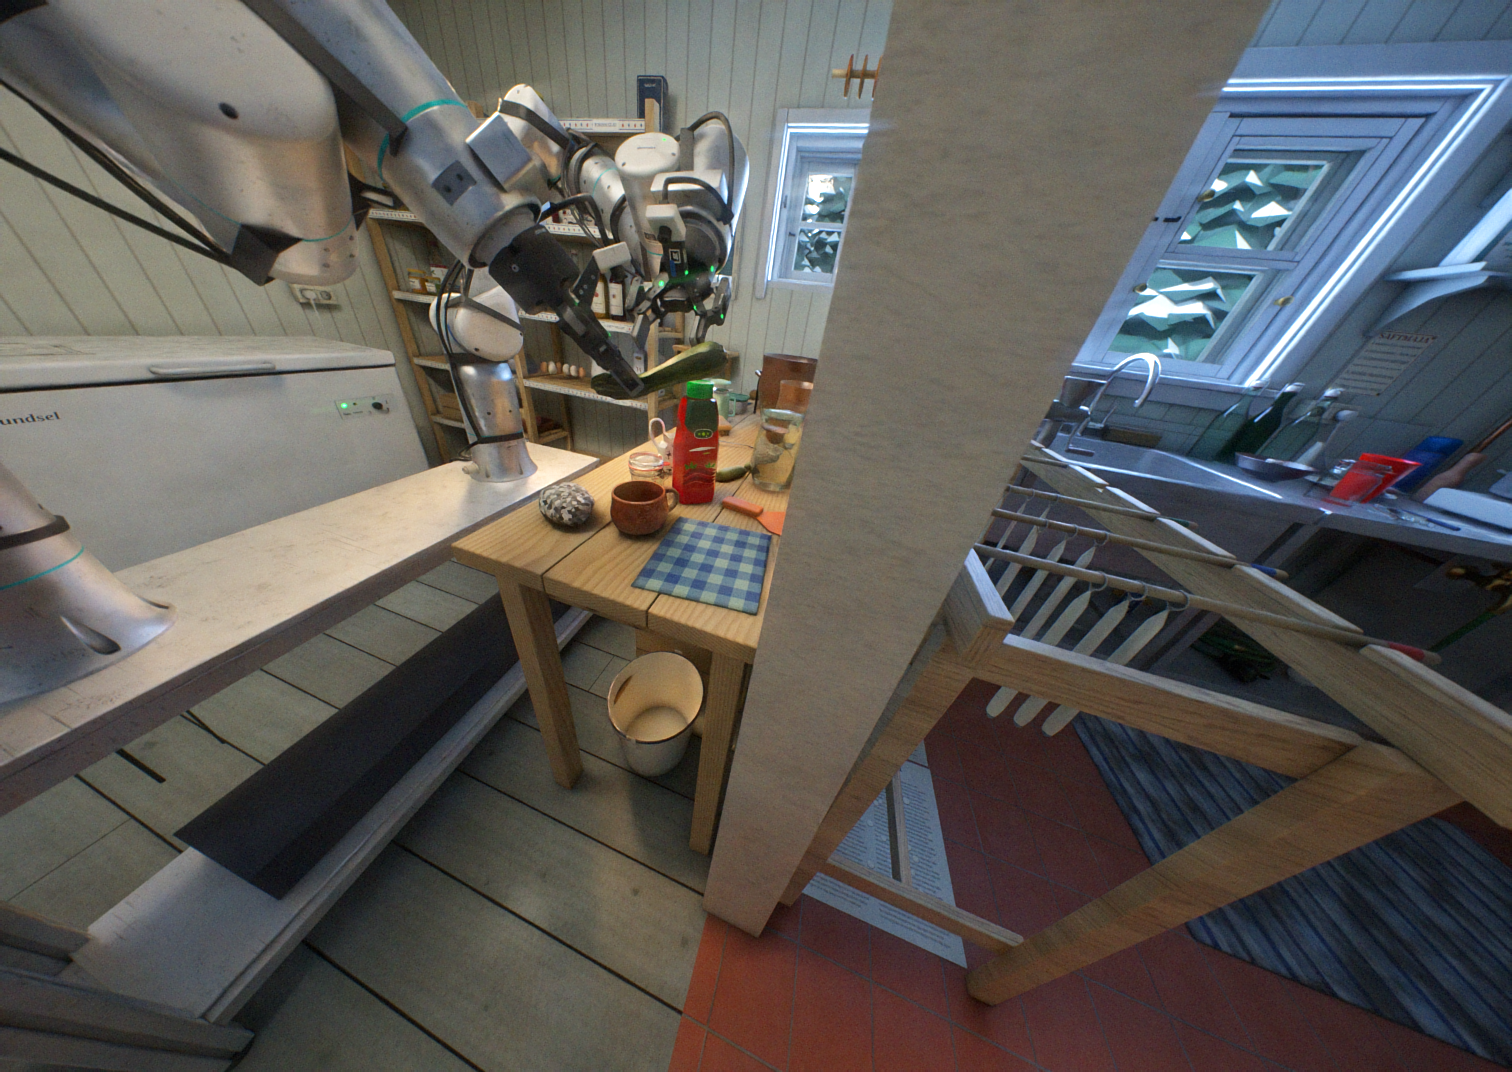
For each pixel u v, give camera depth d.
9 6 0.208
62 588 0.376
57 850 0.713
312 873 0.631
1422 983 0.769
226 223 0.273
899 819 0.752
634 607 0.445
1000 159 0.153
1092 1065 0.634
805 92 1.291
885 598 0.270
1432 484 1.098
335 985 0.615
